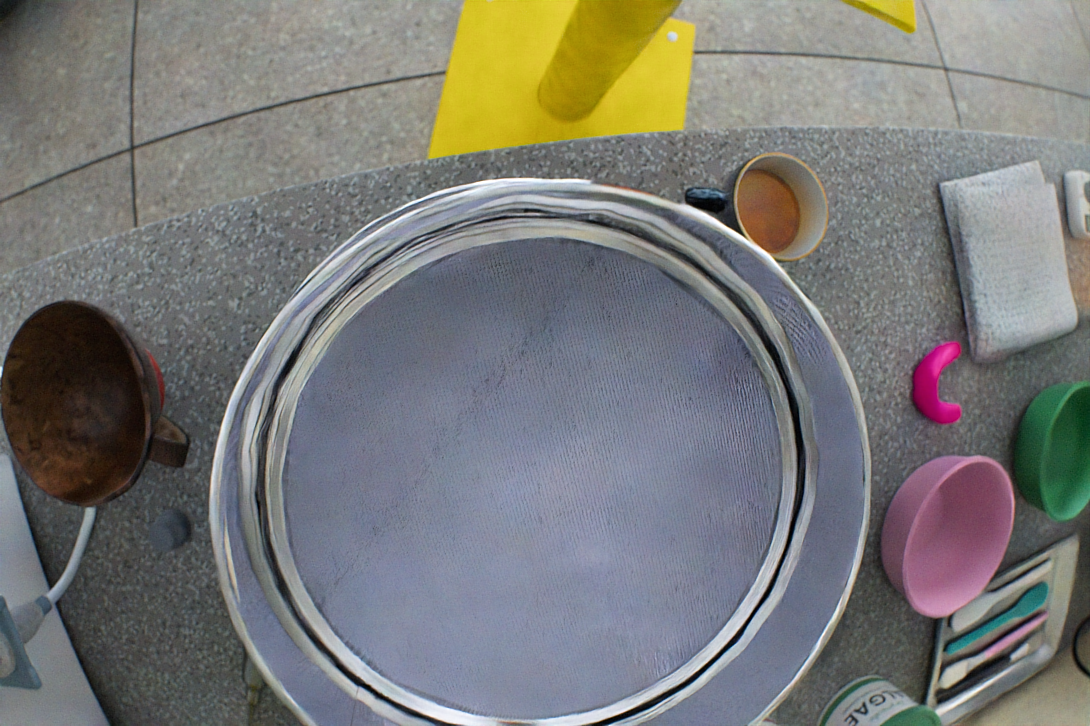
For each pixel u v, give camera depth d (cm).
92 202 111.9
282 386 26.5
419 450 27.5
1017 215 42.2
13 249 109.1
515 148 38.5
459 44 119.2
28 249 109.9
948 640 47.5
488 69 120.6
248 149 116.6
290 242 37.1
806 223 38.0
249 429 23.1
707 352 28.9
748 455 29.7
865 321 42.9
